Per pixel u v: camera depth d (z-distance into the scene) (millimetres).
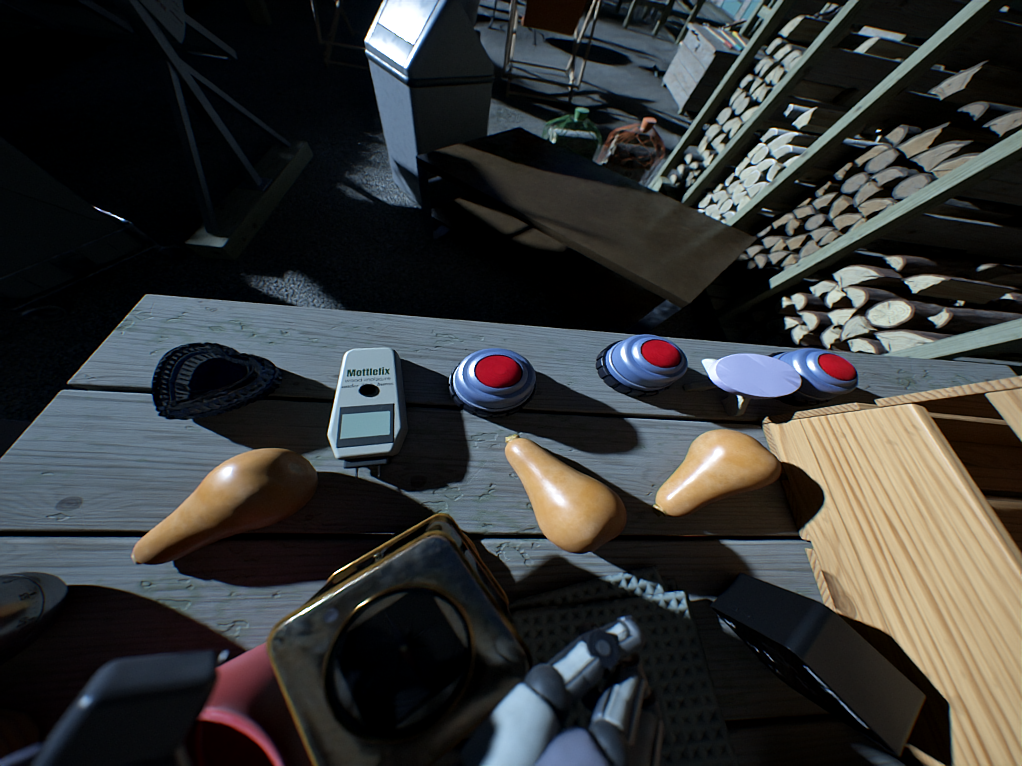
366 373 283
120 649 193
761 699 221
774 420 326
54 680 183
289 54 2440
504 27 3597
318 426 278
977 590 186
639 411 330
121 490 235
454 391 296
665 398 343
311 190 1615
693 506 257
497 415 290
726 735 200
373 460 250
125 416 262
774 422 327
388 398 274
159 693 75
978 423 272
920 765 194
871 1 974
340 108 2103
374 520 247
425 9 1000
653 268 994
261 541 230
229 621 206
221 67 2180
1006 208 864
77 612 199
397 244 1491
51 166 1454
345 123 2010
